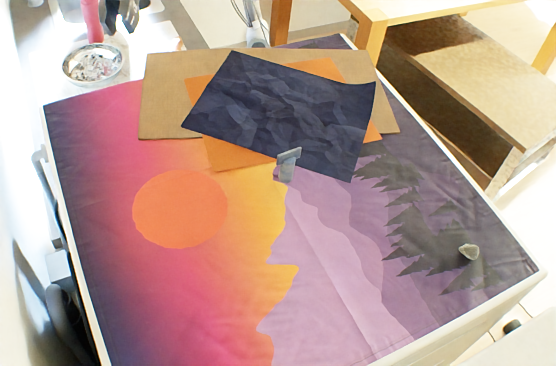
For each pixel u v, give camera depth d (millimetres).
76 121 760
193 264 619
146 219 656
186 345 552
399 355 564
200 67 855
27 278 690
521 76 2417
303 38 3193
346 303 601
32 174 1121
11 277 591
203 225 657
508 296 624
